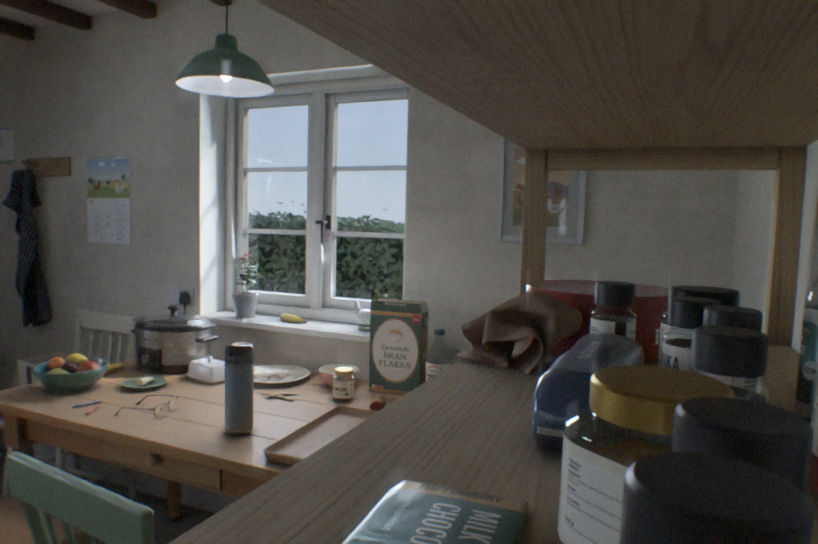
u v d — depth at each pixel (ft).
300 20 1.166
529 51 1.338
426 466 1.284
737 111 1.918
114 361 9.495
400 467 1.275
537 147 3.014
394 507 1.020
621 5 1.034
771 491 0.415
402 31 1.222
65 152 9.617
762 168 2.721
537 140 2.762
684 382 0.876
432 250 7.157
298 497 1.122
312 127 8.402
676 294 1.781
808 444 0.548
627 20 1.110
